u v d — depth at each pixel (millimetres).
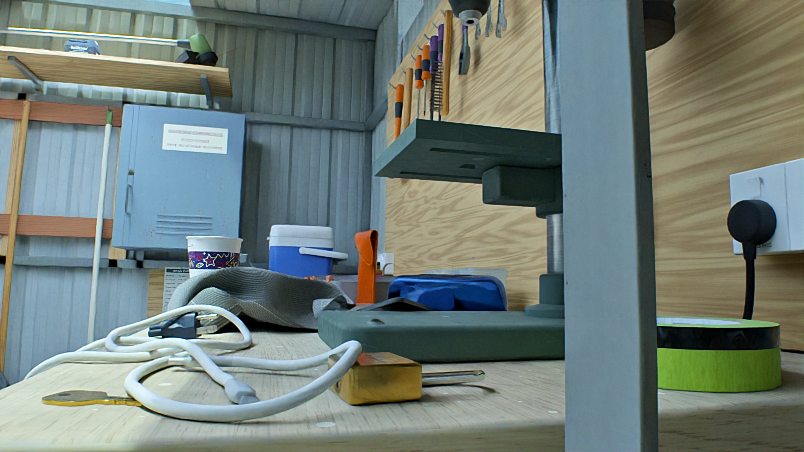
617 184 142
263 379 305
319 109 2670
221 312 503
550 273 522
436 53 1436
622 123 141
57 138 2332
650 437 166
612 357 140
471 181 586
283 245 2068
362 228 2622
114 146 2394
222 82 2321
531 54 964
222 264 734
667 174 619
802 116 456
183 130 2177
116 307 2339
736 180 484
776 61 483
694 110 582
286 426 207
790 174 431
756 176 459
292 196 2602
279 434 197
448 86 1281
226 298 570
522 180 503
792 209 428
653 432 167
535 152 452
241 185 2237
